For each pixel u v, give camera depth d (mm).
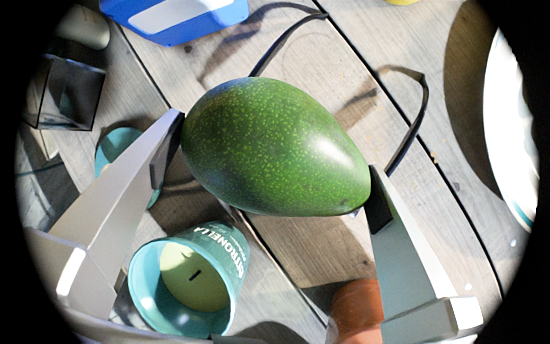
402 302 74
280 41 190
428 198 211
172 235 184
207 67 237
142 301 186
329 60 216
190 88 243
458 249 209
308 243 236
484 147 197
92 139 273
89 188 54
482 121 195
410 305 70
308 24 216
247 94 78
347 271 231
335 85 217
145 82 252
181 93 245
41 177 1279
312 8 213
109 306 56
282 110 76
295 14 217
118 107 261
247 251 235
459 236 208
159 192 254
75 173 284
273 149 74
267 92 79
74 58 269
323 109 88
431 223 212
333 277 234
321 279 237
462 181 204
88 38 227
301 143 76
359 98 214
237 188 80
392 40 204
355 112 216
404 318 70
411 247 77
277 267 245
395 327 72
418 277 71
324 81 218
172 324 188
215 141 77
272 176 77
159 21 191
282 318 249
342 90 216
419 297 68
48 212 1294
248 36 227
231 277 174
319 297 239
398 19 200
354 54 211
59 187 1249
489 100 175
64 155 285
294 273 241
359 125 216
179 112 92
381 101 211
